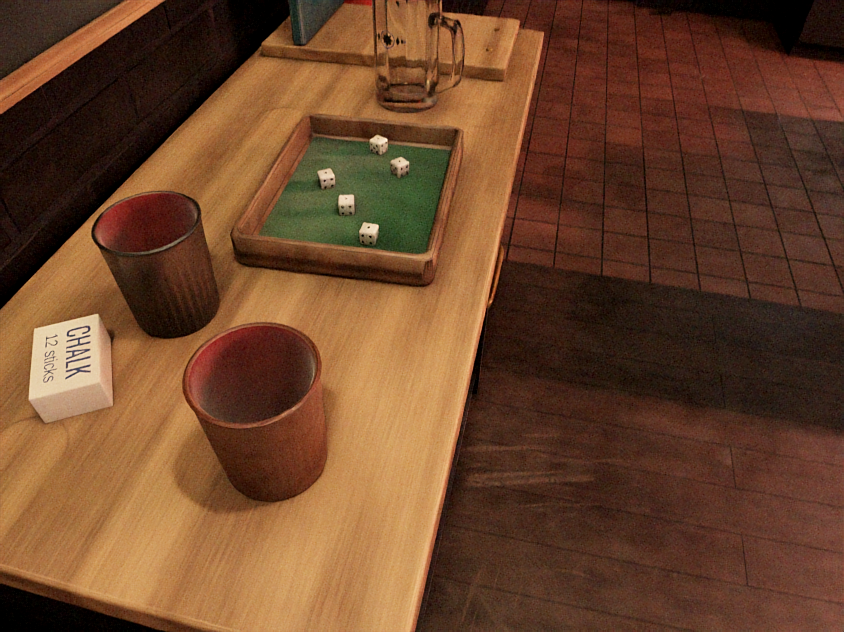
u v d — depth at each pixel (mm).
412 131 717
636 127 2644
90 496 421
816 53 3183
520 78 878
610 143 2546
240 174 699
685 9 3633
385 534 405
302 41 894
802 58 3207
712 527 1382
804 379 1683
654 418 1590
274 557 393
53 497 419
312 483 431
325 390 487
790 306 1885
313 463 413
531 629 1228
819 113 2775
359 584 382
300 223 620
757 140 2589
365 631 363
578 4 3688
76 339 481
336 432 460
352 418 469
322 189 661
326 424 465
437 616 1245
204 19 809
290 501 421
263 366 426
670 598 1271
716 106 2797
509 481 1461
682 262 2023
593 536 1366
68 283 570
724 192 2311
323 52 897
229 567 388
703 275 1980
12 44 496
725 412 1604
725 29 3463
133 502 418
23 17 501
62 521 407
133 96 696
